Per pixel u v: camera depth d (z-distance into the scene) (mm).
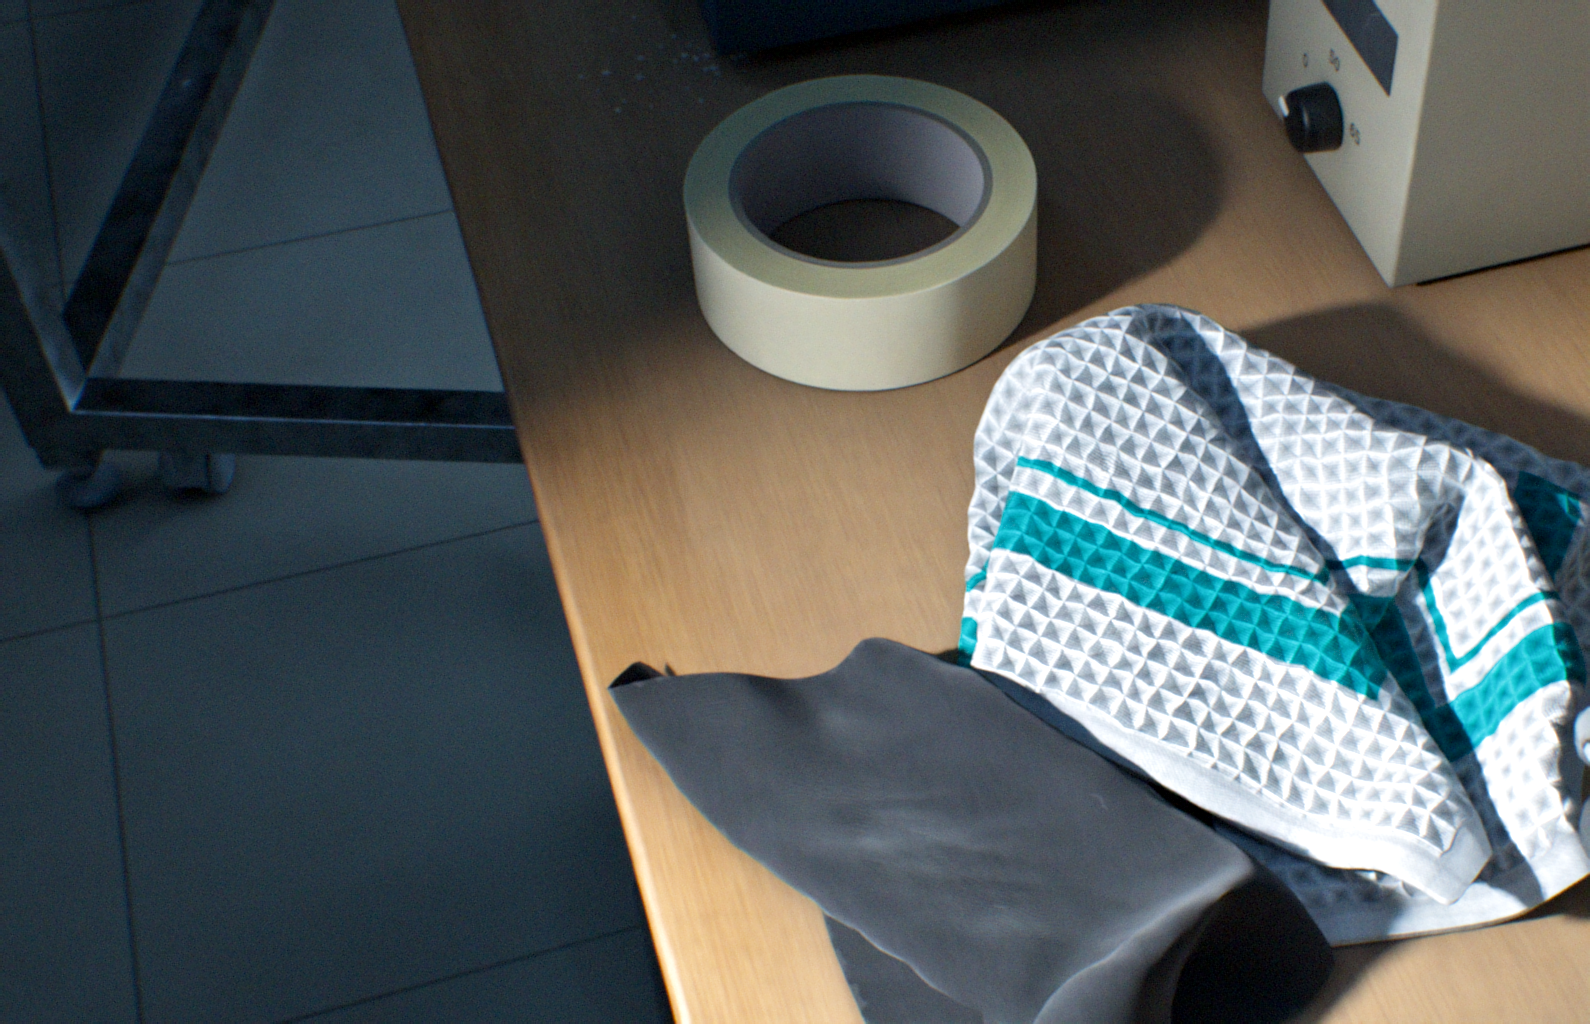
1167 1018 585
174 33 2338
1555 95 737
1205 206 812
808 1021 600
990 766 633
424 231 2148
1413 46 715
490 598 1859
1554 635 639
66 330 1820
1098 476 681
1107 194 816
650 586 696
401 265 2118
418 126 2248
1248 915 598
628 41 872
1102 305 779
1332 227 805
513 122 840
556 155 828
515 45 869
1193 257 795
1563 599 684
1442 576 679
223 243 2135
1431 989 607
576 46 869
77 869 1690
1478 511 677
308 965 1638
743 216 747
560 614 1849
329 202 2174
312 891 1678
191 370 2027
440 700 1792
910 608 691
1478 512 677
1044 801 628
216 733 1770
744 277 730
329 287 2098
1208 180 821
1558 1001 605
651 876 629
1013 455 715
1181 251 797
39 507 1920
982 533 696
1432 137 733
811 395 750
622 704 646
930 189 802
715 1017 601
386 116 2257
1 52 2314
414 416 1831
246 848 1702
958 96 788
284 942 1650
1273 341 768
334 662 1816
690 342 766
